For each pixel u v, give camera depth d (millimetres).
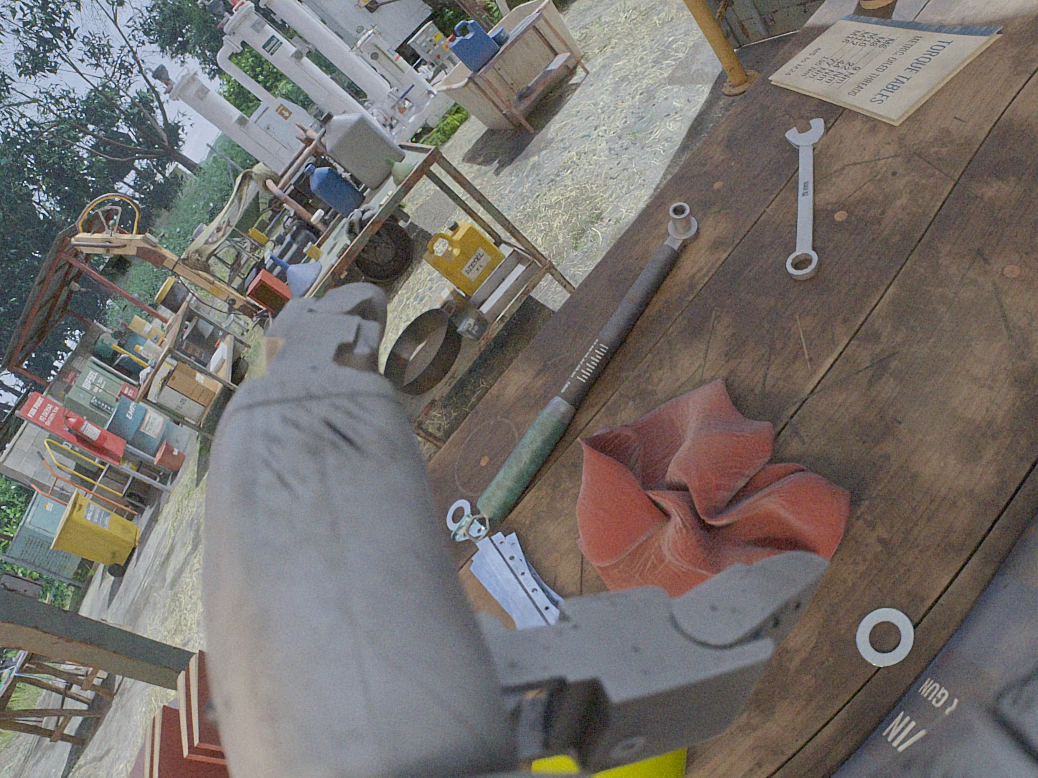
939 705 205
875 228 422
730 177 580
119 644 999
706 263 541
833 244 446
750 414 427
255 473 73
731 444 370
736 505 375
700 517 377
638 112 2564
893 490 321
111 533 4952
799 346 425
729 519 372
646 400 507
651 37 2958
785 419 403
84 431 4396
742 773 292
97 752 3398
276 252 3134
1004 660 194
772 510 365
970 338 325
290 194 3024
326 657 58
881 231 417
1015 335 301
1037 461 269
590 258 2196
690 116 2247
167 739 460
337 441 82
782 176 527
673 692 82
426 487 85
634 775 264
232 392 5048
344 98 4225
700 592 102
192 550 3757
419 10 6233
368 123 1727
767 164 550
